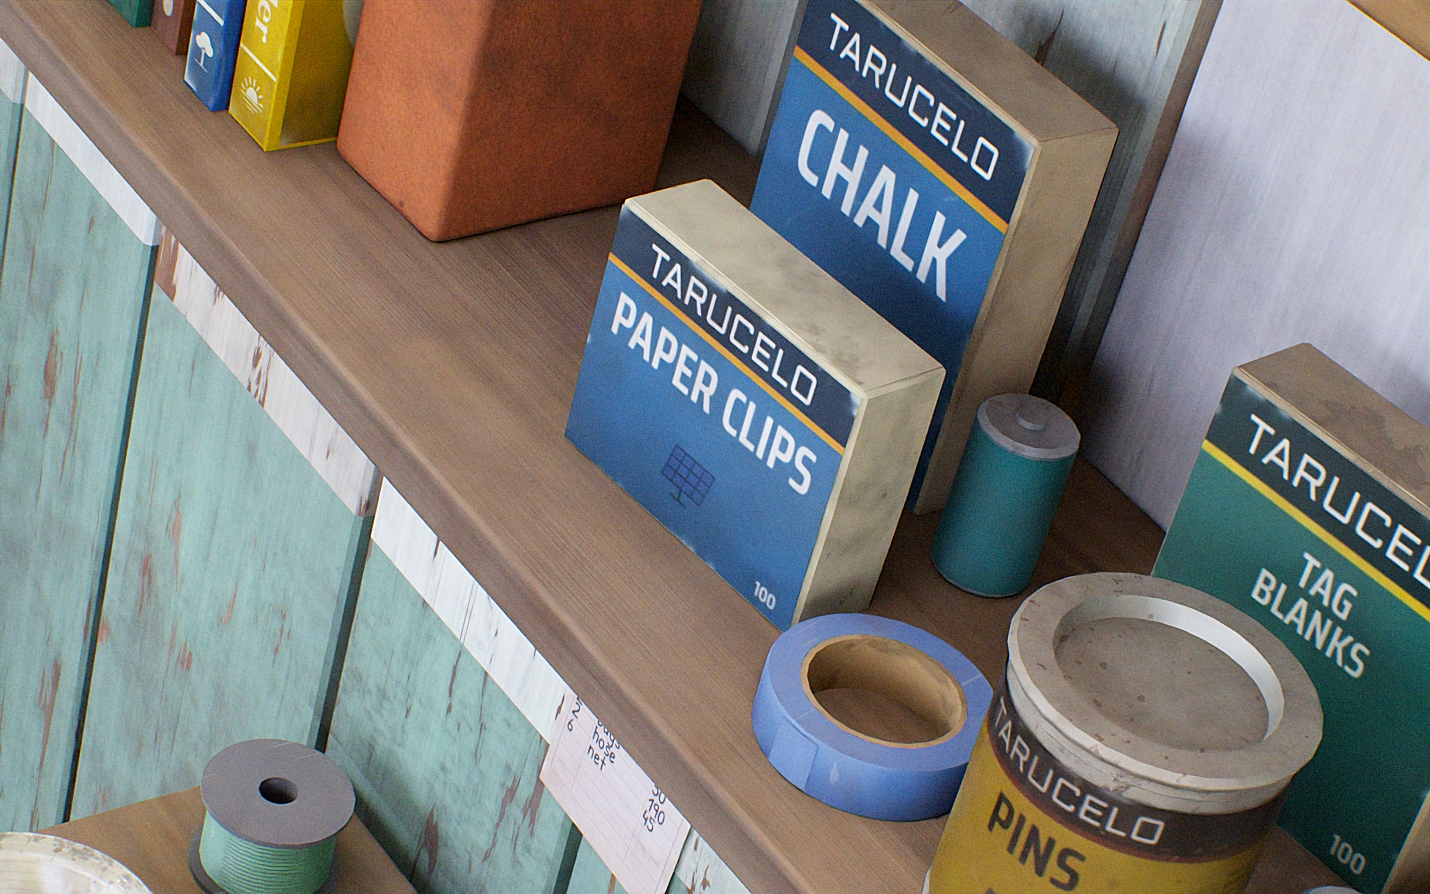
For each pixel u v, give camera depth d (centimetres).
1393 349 98.2
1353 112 97.7
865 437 93.7
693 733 93.0
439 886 150.2
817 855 90.0
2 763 188.0
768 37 119.2
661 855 134.5
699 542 99.4
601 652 95.0
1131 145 105.4
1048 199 98.3
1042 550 104.5
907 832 91.7
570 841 141.4
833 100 103.3
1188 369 105.3
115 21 117.7
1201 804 81.9
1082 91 106.7
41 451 175.6
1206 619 86.9
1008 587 101.4
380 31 109.8
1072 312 109.1
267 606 158.4
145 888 140.3
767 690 92.6
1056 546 104.9
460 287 108.9
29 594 180.4
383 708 151.2
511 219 112.0
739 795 91.2
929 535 103.7
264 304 106.5
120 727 174.3
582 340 108.0
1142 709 83.9
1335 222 99.1
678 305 97.4
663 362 98.5
